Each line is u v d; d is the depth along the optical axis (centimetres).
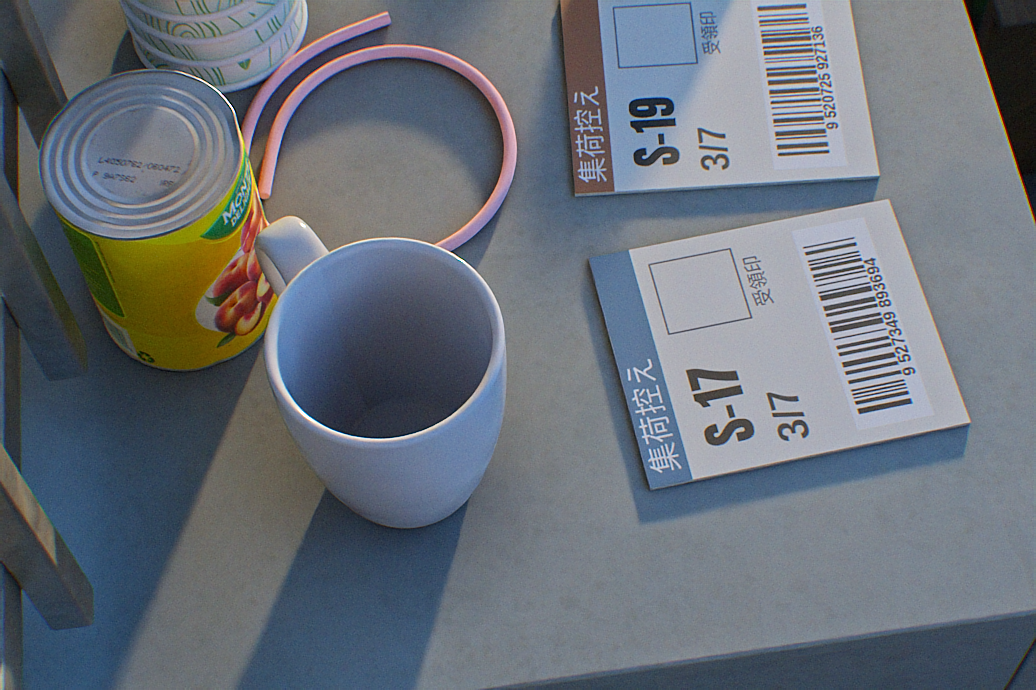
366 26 83.2
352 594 70.7
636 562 70.9
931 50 82.2
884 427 73.1
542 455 73.2
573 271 77.3
